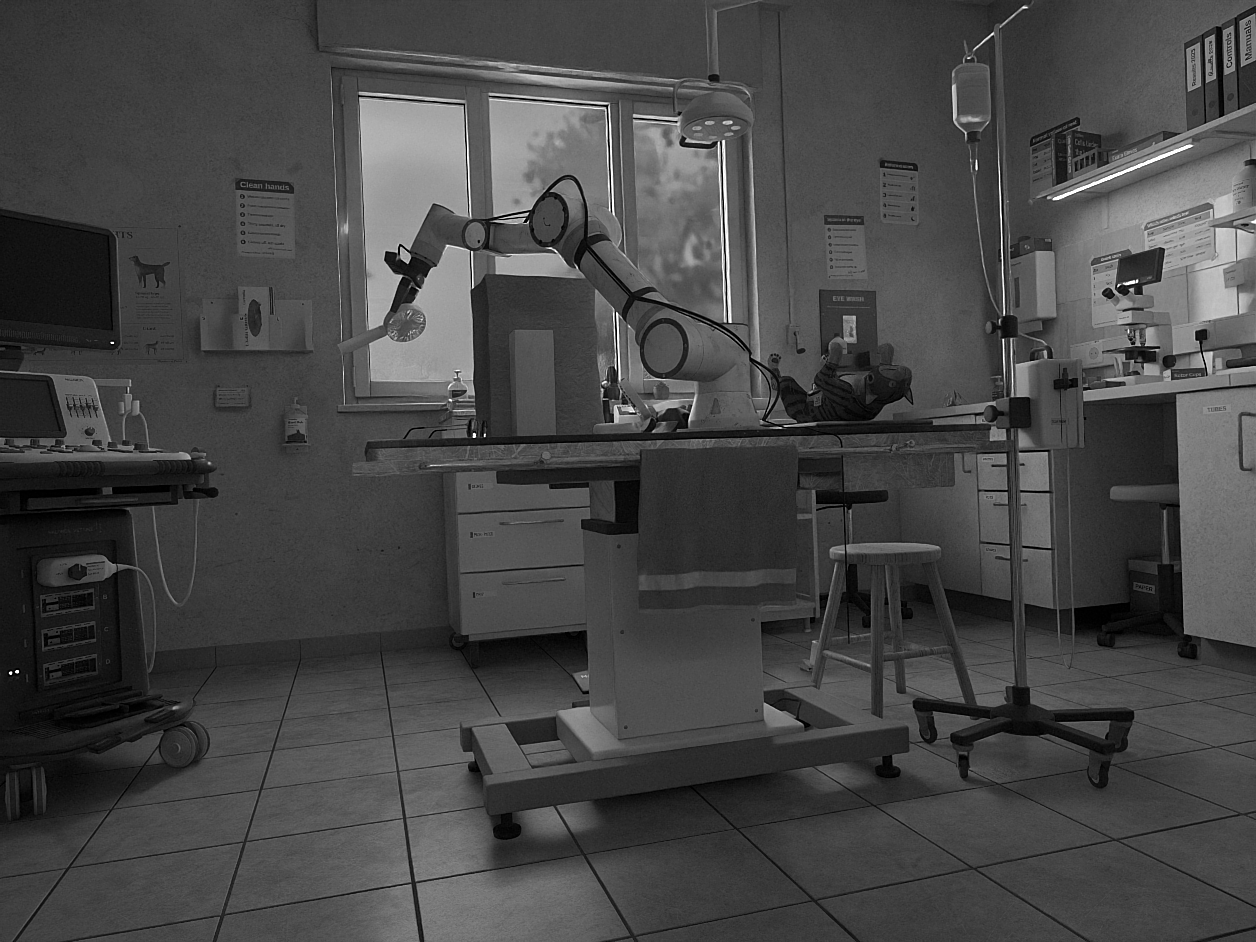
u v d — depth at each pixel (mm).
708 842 1632
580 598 3221
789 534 1688
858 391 1931
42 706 2043
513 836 1682
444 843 1672
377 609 3525
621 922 1357
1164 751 2024
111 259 2545
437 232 2220
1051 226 4034
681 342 1676
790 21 4062
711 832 1679
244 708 2722
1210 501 2683
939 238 4292
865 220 4173
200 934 1370
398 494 3550
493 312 1907
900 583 4223
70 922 1424
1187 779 1850
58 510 1962
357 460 3504
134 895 1509
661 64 3823
